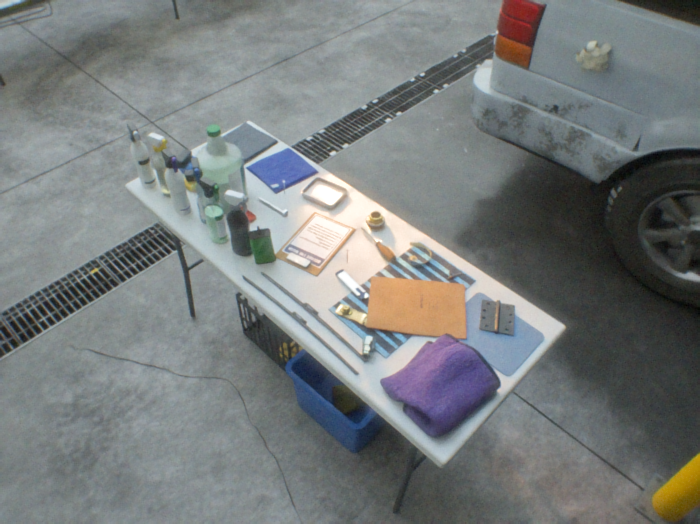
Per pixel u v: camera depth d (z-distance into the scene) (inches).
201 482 83.76
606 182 131.48
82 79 157.98
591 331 103.14
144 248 121.63
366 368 63.67
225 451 87.02
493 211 124.19
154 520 80.00
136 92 153.82
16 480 83.38
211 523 79.90
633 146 92.87
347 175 131.76
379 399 61.12
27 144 137.76
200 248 75.57
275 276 72.49
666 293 106.48
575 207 125.51
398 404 60.76
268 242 71.13
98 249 114.99
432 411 57.01
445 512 81.44
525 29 93.93
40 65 162.88
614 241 107.65
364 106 150.79
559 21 90.28
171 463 85.59
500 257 115.06
